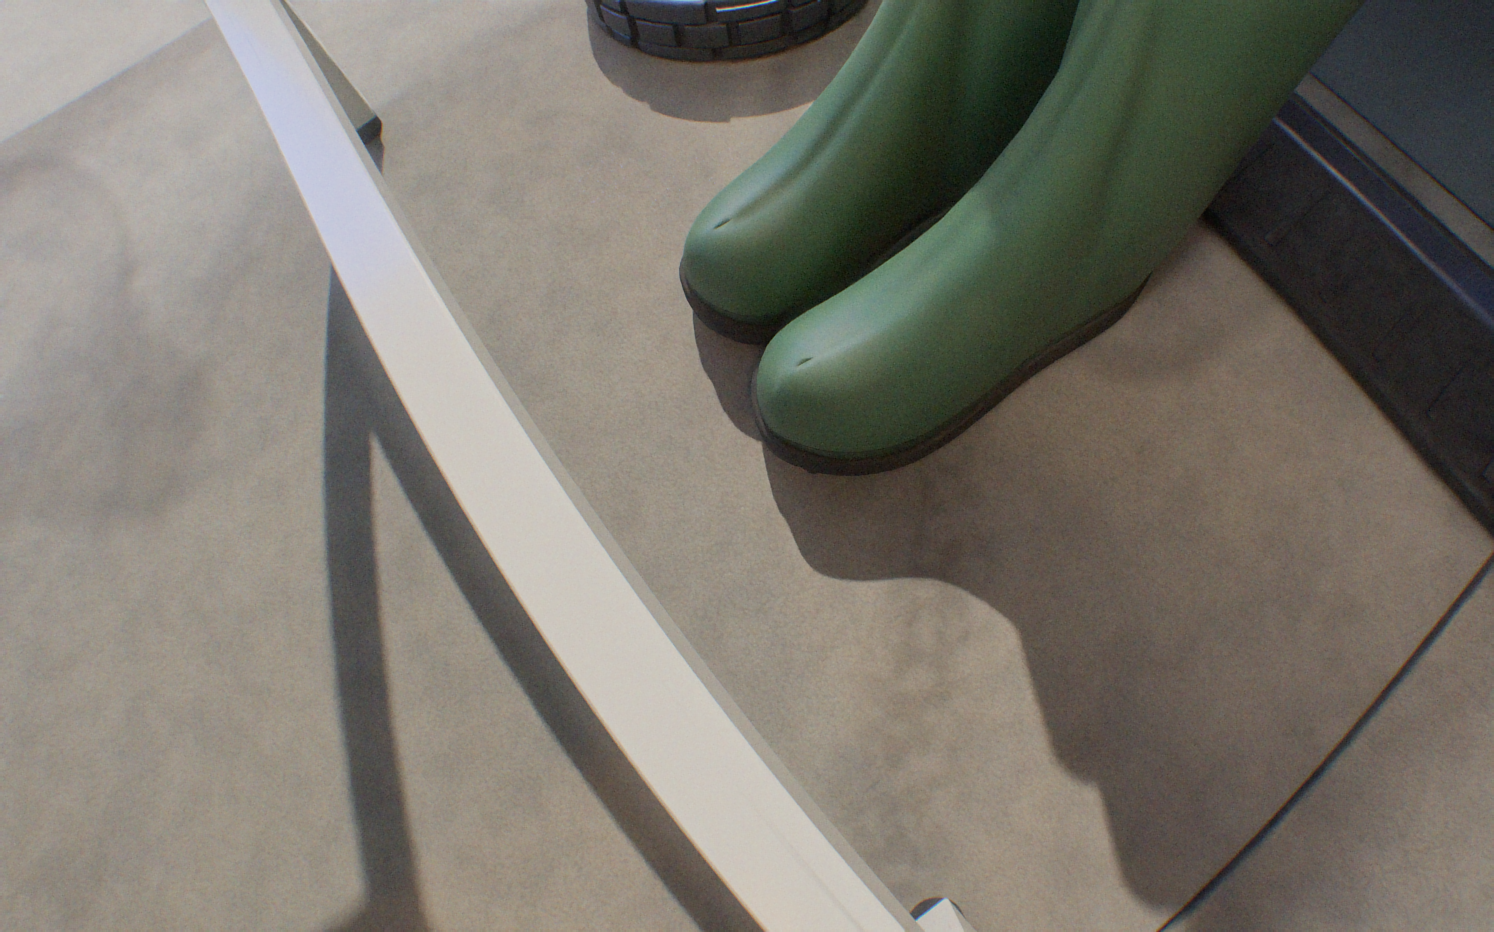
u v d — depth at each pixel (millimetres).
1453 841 379
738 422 486
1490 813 382
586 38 601
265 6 347
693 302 470
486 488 252
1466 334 477
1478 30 446
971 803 410
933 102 367
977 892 393
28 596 471
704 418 488
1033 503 461
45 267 569
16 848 415
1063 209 301
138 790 424
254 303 539
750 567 458
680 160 551
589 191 547
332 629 456
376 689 443
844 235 428
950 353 376
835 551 459
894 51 339
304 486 488
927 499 465
